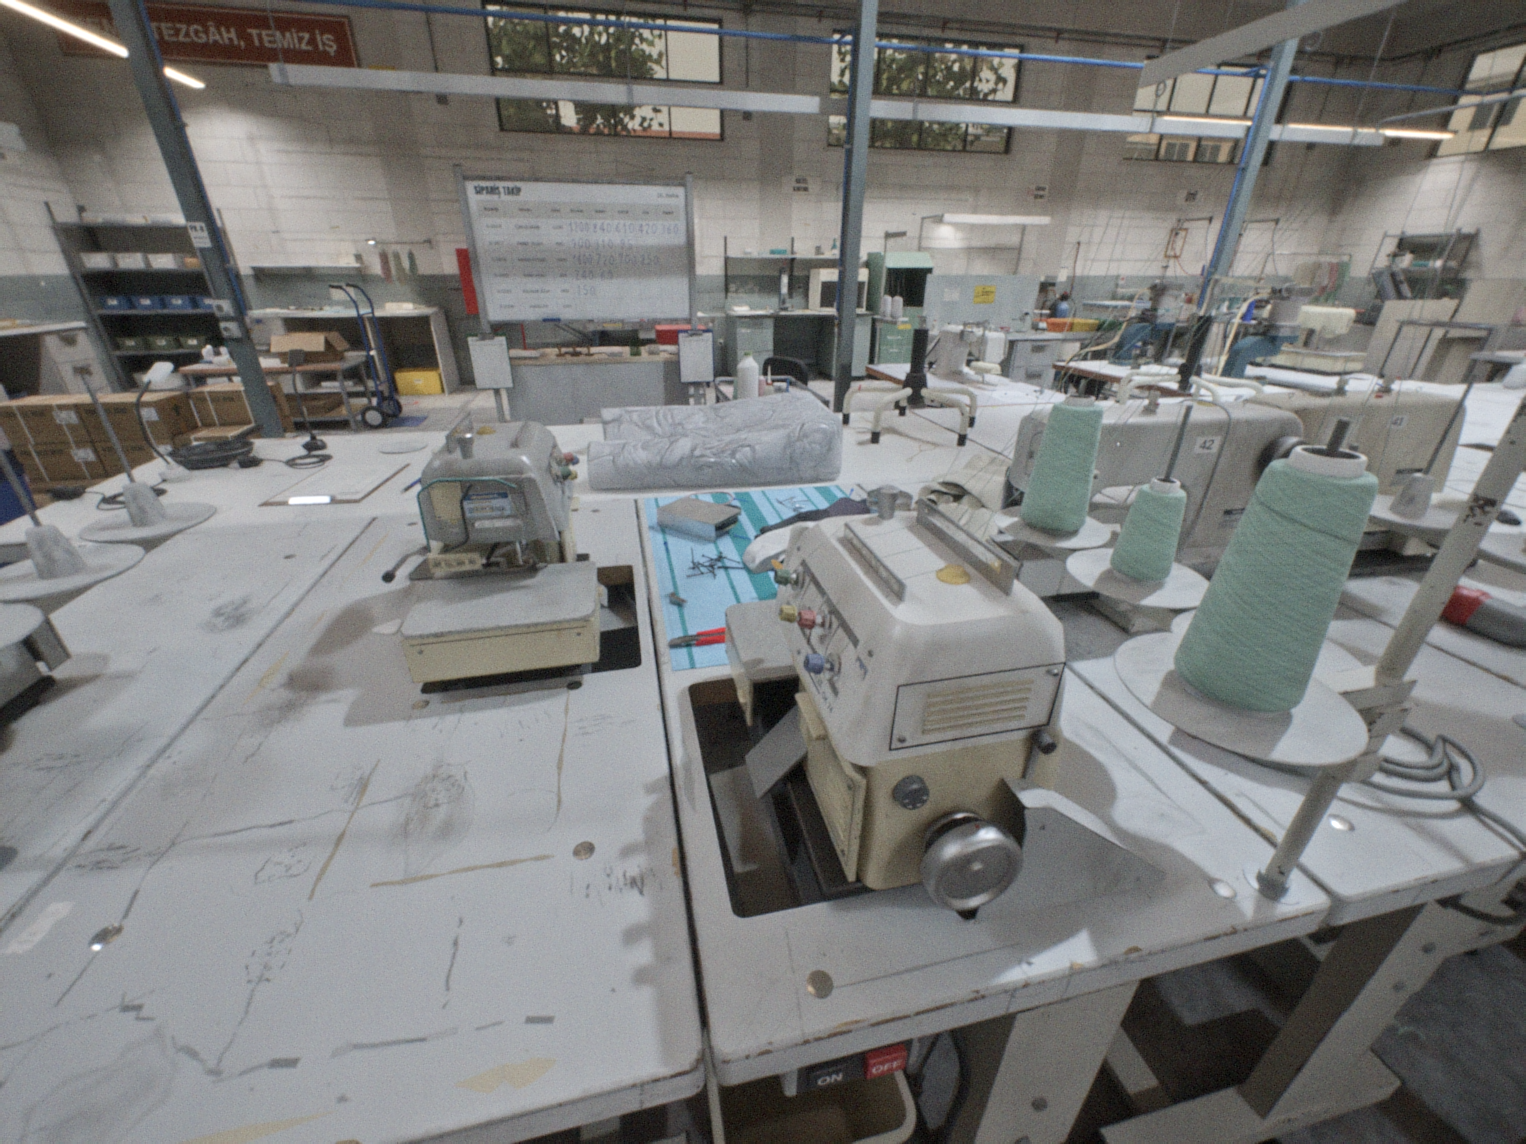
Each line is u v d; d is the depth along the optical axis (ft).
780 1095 2.377
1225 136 12.070
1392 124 26.427
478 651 2.528
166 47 18.269
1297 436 2.940
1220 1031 3.770
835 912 1.752
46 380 15.970
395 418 18.702
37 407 11.200
